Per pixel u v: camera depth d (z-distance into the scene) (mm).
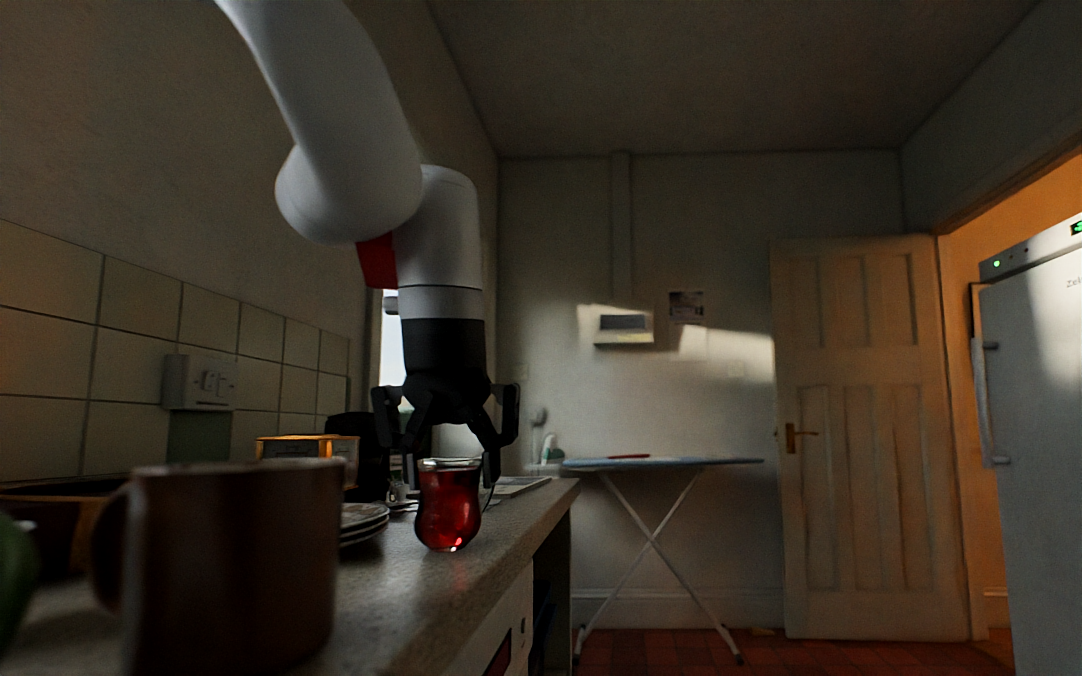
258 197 825
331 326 1025
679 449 2257
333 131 255
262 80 838
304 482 200
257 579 183
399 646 215
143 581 171
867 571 2024
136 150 618
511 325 2345
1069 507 912
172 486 174
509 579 399
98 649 216
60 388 526
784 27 1669
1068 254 909
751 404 2271
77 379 542
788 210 2372
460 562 357
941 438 2044
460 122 1871
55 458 520
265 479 187
